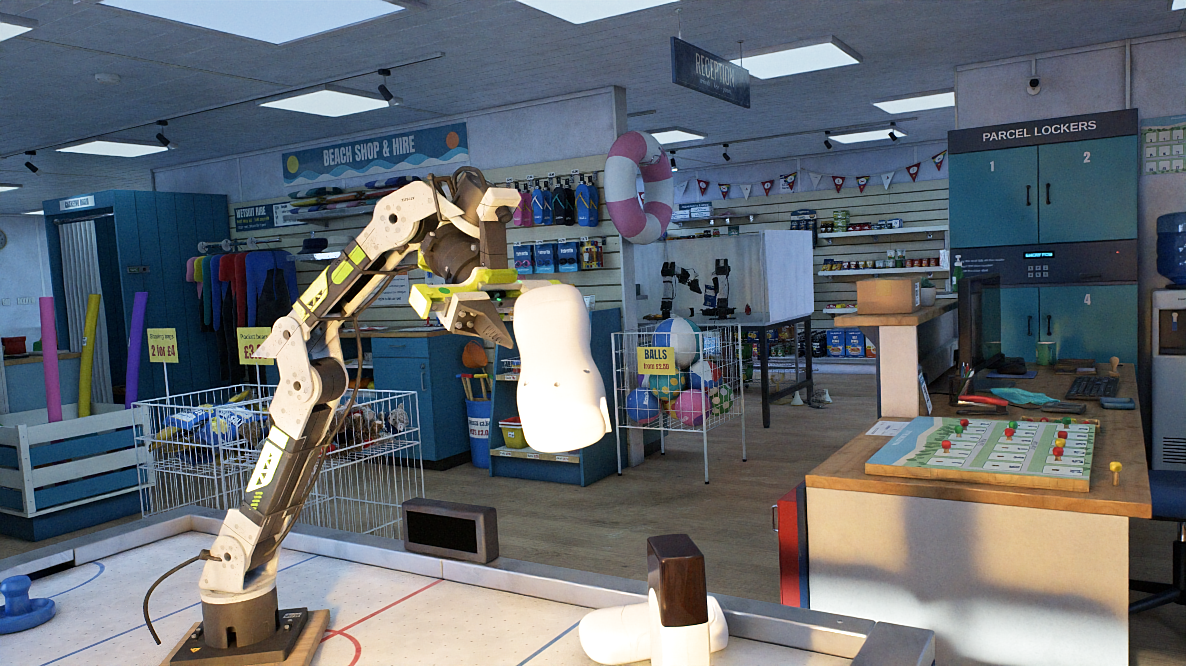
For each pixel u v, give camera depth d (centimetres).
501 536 406.0
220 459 351.3
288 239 676.5
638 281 738.4
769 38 420.8
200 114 532.1
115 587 144.7
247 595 110.7
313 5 329.0
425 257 96.6
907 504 192.1
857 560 199.4
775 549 367.8
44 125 540.3
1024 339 464.7
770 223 951.2
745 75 425.8
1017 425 224.4
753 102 593.3
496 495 480.5
